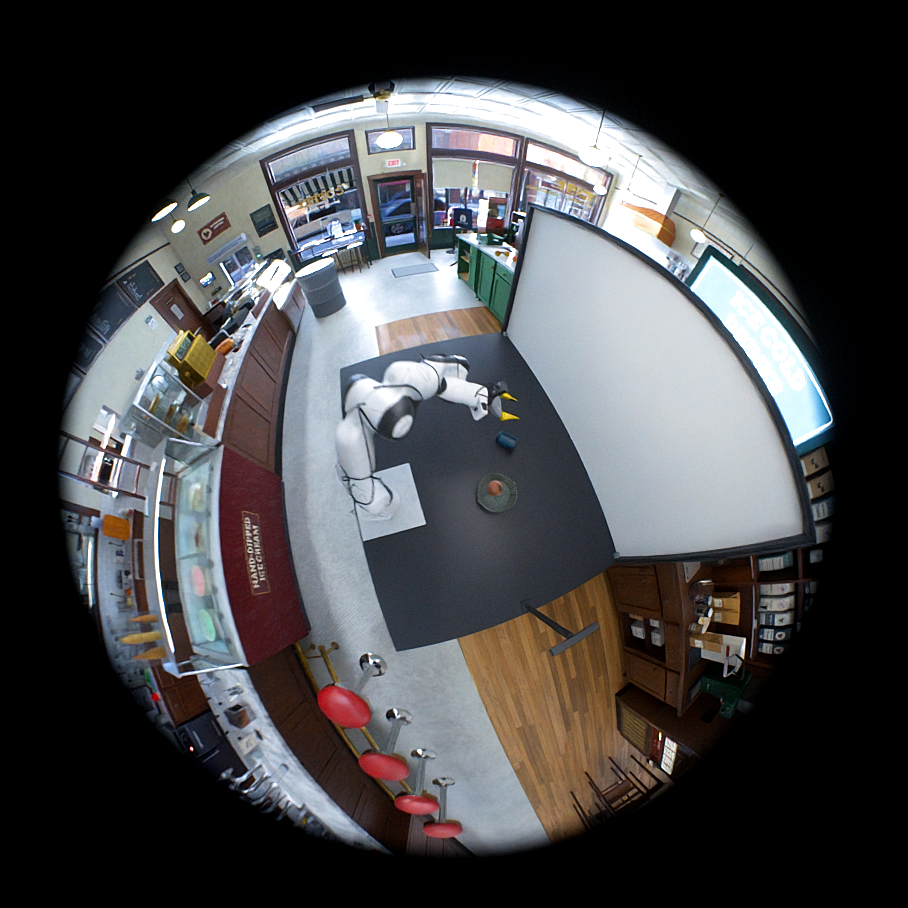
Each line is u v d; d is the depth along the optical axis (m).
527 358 1.370
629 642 1.179
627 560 0.858
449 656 1.360
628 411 0.729
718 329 0.211
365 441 0.501
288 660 1.069
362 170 1.408
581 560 0.969
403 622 0.880
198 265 1.309
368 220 2.617
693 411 0.419
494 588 0.939
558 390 1.178
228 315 1.324
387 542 1.011
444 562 0.982
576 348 0.900
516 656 1.344
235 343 1.241
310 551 1.626
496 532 1.029
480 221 3.074
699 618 0.583
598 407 0.907
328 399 2.149
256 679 0.667
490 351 1.431
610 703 1.008
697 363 0.344
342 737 0.815
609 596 1.474
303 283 2.085
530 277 0.946
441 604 0.914
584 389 0.961
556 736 0.930
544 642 1.376
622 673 1.143
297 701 0.840
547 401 1.289
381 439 1.192
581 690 1.142
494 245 2.008
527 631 1.421
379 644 1.382
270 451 1.720
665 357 0.461
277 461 1.818
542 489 1.100
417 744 0.970
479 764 0.837
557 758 0.768
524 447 1.179
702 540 0.428
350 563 1.610
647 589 0.998
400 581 0.949
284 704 0.712
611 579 1.405
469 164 1.666
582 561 0.967
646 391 0.603
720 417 0.316
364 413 0.489
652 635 0.962
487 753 0.908
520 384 1.330
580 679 1.195
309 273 1.946
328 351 2.428
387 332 2.512
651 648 0.927
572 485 1.106
